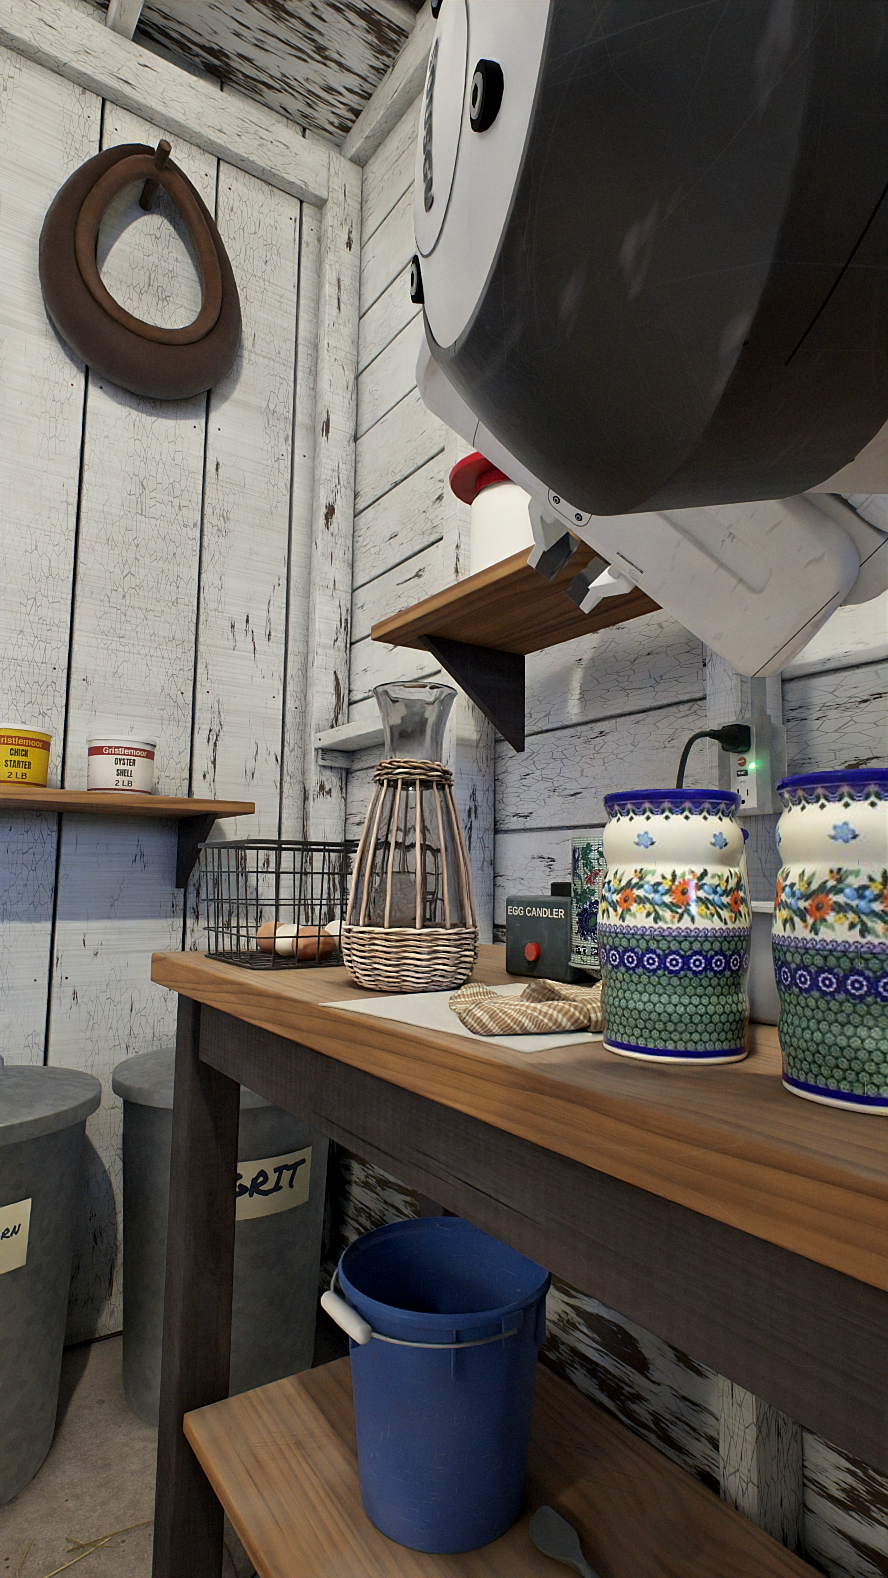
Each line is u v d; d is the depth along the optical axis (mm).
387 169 2103
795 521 281
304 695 2070
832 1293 352
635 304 102
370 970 766
